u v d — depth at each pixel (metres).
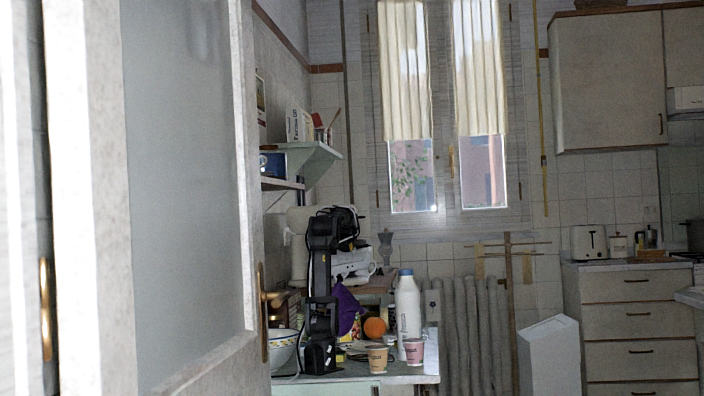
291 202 4.028
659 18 4.424
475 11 4.843
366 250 2.802
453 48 4.849
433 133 4.860
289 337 2.324
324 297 2.325
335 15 4.925
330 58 4.924
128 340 0.952
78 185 0.872
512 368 4.502
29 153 0.854
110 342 0.899
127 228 0.968
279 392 1.964
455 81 4.844
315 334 2.313
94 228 0.874
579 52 4.460
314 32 4.935
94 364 0.868
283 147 3.624
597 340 4.172
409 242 4.827
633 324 4.158
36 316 0.850
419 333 2.423
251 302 1.616
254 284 1.627
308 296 2.385
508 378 4.796
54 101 0.876
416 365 2.331
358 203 4.894
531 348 3.888
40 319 0.863
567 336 3.886
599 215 4.763
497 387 4.653
